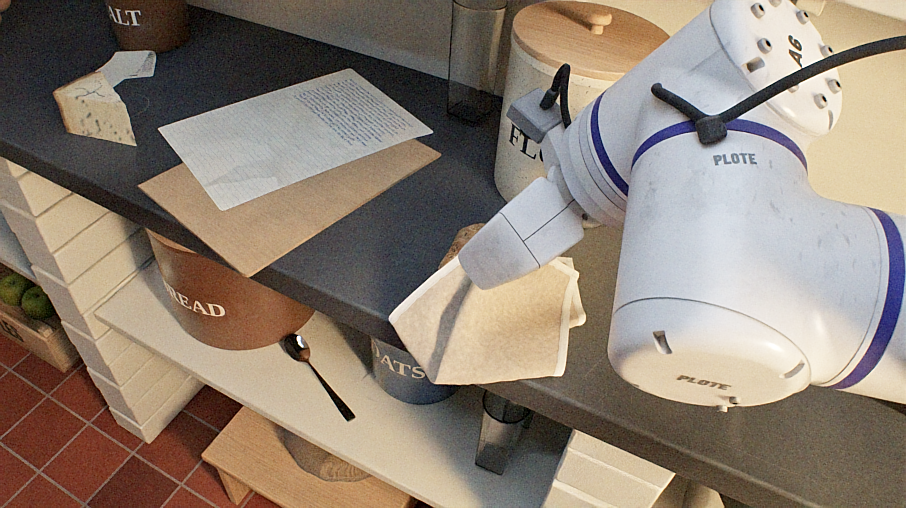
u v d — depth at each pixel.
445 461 0.984
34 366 1.565
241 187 0.725
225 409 1.532
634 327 0.296
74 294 1.082
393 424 1.024
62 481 1.357
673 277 0.291
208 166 0.750
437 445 1.003
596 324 0.623
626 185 0.413
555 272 0.645
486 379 0.568
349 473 1.173
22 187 0.913
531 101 0.496
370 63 0.966
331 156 0.779
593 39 0.624
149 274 1.213
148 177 0.734
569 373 0.579
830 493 0.505
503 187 0.738
